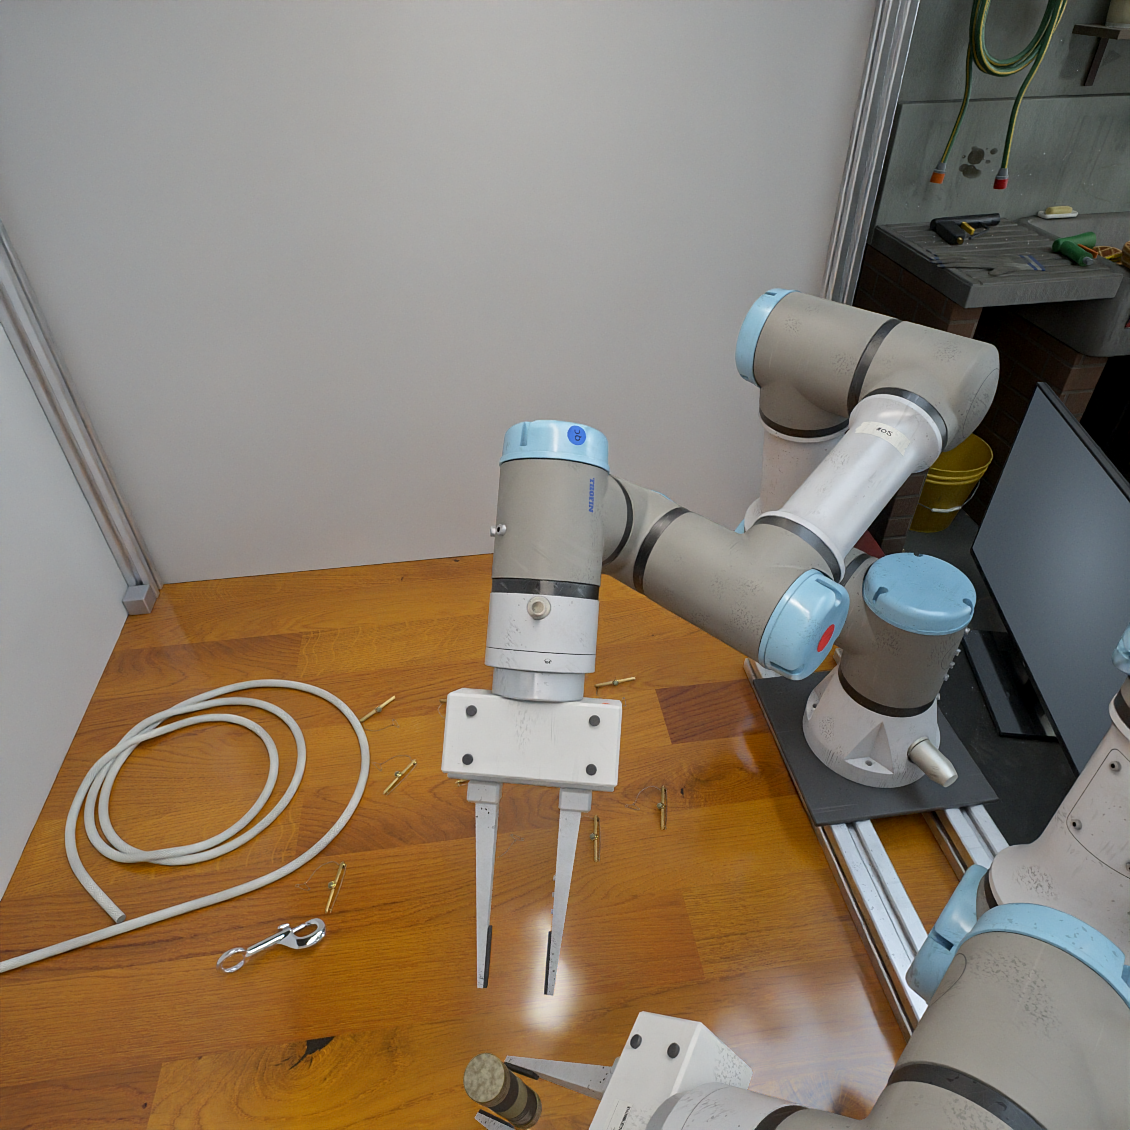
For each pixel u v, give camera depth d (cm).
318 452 96.8
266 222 79.7
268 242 81.0
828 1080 59.2
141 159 74.8
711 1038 33.4
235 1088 59.2
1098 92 212.1
